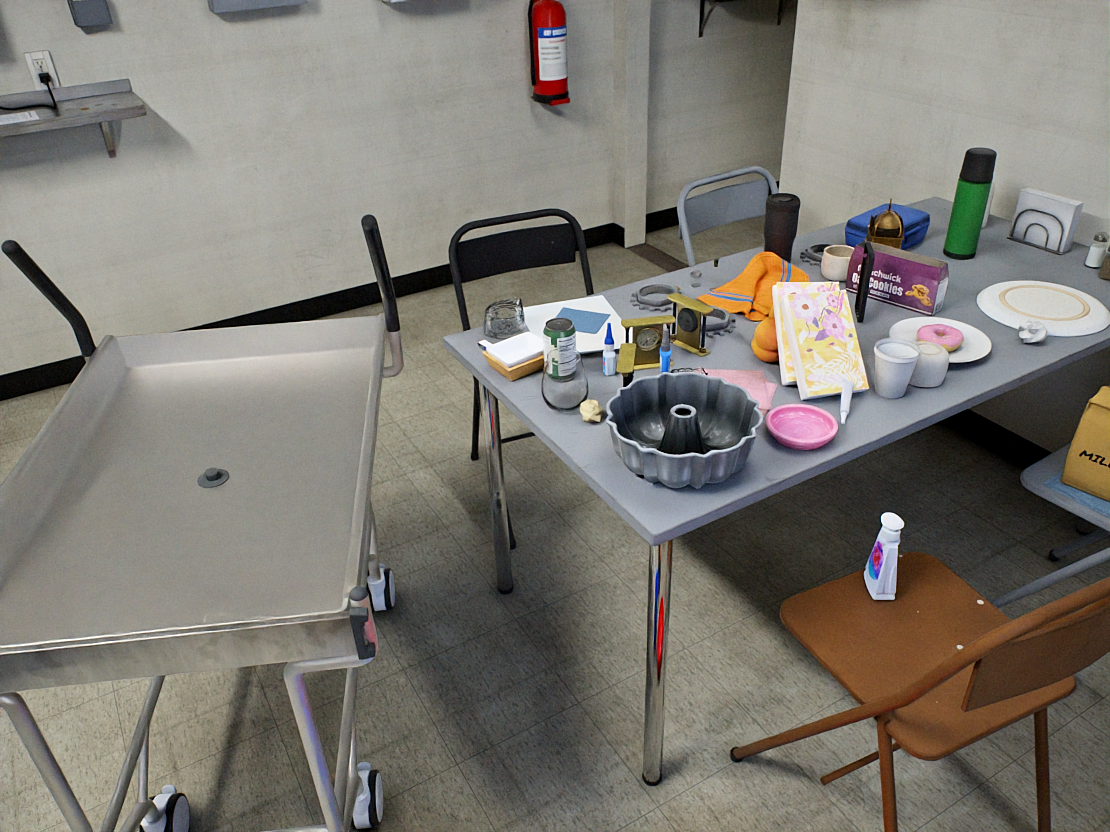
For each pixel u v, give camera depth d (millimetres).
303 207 3509
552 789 1833
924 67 2587
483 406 2016
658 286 2110
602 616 2241
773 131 4580
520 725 1970
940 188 2661
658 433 1604
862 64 2774
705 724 1956
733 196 2784
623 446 1453
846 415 1625
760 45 4291
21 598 1368
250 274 3521
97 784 1880
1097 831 1716
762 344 1778
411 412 3093
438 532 2540
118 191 3145
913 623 1583
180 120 3144
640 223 4279
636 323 1761
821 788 1814
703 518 1421
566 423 1653
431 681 2084
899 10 2603
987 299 1996
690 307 1818
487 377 1808
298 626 1201
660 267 4084
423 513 2616
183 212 3288
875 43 2709
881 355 1644
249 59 3169
